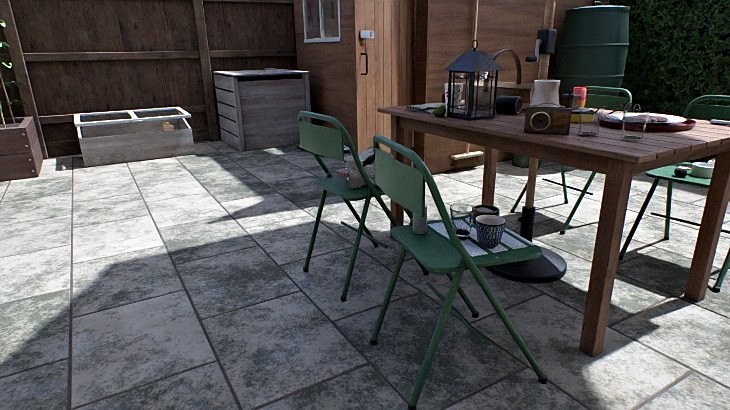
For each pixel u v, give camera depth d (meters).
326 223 2.911
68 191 3.665
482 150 4.197
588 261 2.355
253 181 3.857
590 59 3.863
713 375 1.539
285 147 5.161
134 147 4.572
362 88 3.155
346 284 1.999
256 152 4.939
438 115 2.110
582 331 1.644
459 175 3.936
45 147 4.729
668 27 4.193
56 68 4.658
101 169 4.326
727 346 1.684
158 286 2.170
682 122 1.837
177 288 2.149
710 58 3.936
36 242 2.696
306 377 1.555
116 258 2.470
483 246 1.411
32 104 4.578
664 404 1.418
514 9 3.940
